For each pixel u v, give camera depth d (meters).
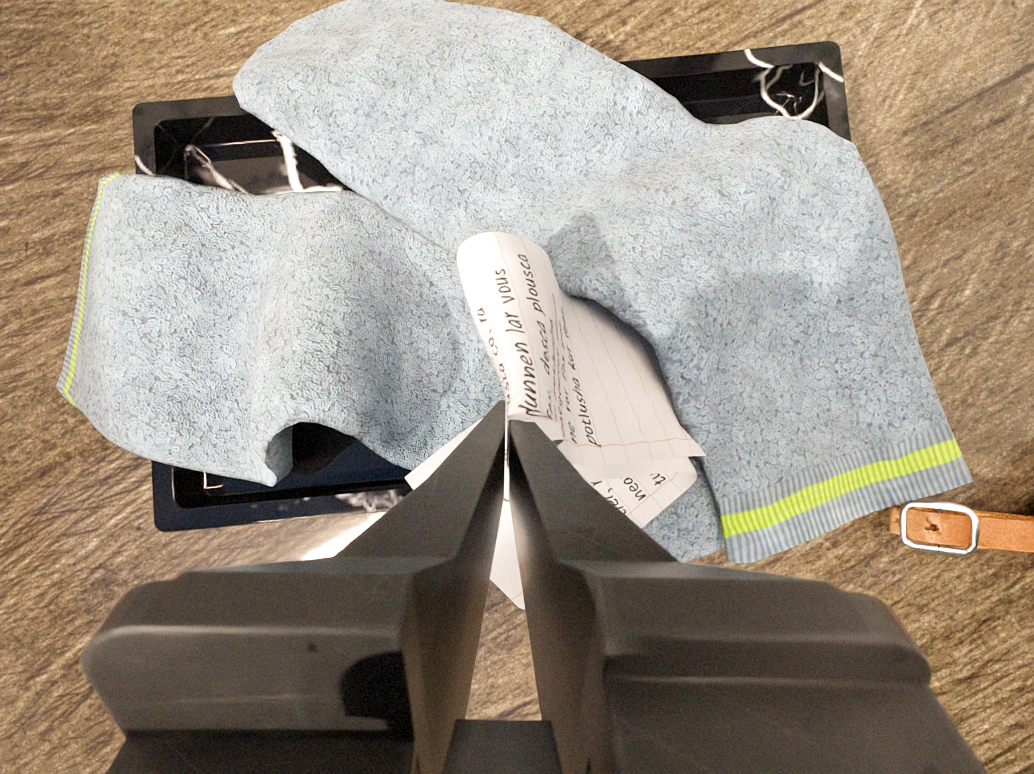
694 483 0.174
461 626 0.081
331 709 0.052
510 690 0.211
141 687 0.051
